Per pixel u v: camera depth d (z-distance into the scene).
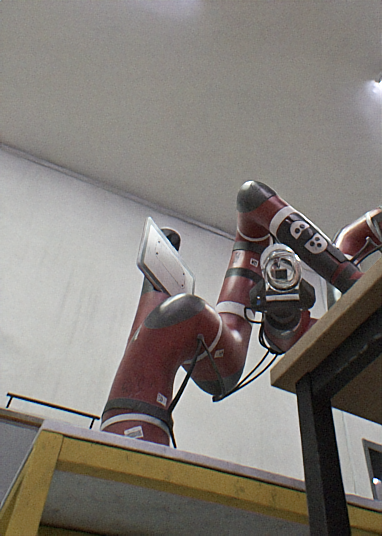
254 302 1.125
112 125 3.624
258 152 3.743
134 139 3.686
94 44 3.304
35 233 3.301
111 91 3.482
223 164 3.800
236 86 3.459
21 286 3.002
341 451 3.243
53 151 3.741
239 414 3.081
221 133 3.657
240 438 2.981
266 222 1.458
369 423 3.497
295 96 3.498
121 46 3.310
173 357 1.148
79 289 3.161
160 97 3.505
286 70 3.396
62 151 3.741
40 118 3.595
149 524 1.039
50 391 2.675
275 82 3.442
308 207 4.015
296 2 3.155
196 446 2.830
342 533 0.747
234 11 3.185
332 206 4.008
